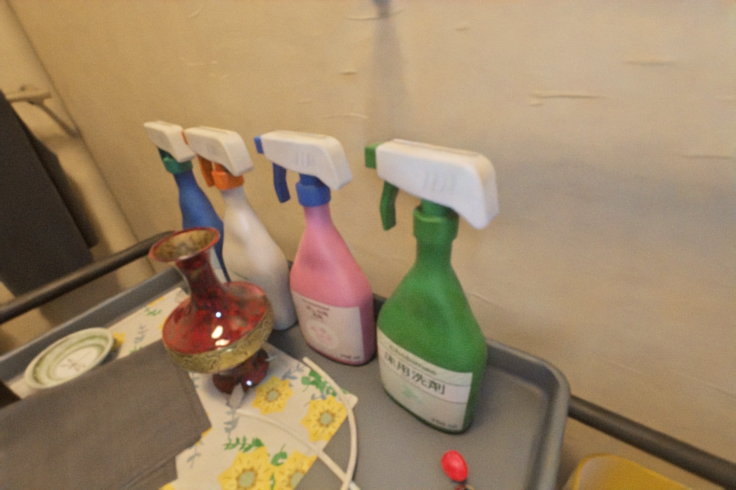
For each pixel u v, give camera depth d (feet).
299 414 1.113
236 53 1.421
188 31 1.537
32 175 2.784
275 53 1.292
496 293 1.229
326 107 1.274
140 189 3.030
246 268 1.294
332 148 0.854
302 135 0.907
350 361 1.244
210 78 1.612
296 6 1.135
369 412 1.099
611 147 0.809
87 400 1.217
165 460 1.012
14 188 2.726
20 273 2.862
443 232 0.697
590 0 0.706
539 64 0.812
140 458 1.021
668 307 0.908
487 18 0.829
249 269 1.287
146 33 1.747
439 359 0.840
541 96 0.843
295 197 1.678
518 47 0.821
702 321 0.876
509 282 1.171
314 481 0.936
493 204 0.634
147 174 2.741
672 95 0.703
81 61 2.414
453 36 0.894
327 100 1.254
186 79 1.737
